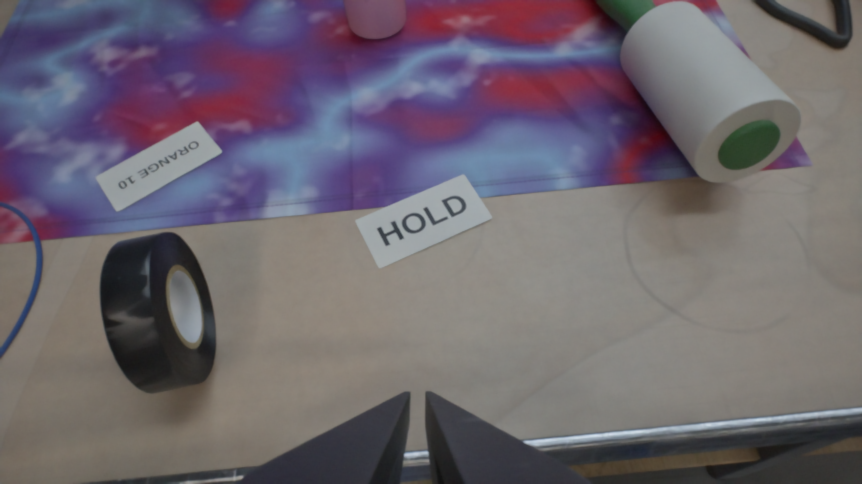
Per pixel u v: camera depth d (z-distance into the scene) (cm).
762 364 25.5
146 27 41.0
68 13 42.4
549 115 34.4
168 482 23.9
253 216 31.3
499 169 32.3
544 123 34.0
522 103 35.0
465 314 27.6
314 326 27.6
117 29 41.1
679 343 26.3
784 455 83.5
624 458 27.1
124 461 24.6
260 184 32.5
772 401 24.6
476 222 30.3
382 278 28.9
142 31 40.8
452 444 9.9
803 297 27.2
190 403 25.8
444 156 33.0
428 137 33.9
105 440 25.1
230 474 24.0
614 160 32.2
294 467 8.6
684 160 32.0
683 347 26.1
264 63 38.2
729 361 25.7
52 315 28.7
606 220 30.1
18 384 26.7
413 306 27.9
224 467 24.2
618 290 27.9
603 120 33.9
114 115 36.2
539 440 24.1
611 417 24.6
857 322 26.4
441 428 10.9
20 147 35.1
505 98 35.3
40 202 32.6
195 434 25.1
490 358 26.3
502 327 27.1
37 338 28.0
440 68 37.1
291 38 39.5
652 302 27.4
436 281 28.6
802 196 30.4
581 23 38.9
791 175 31.1
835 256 28.3
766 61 36.1
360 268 29.3
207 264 29.9
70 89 37.8
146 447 24.9
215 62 38.5
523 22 39.2
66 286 29.5
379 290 28.5
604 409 24.8
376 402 25.5
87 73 38.6
